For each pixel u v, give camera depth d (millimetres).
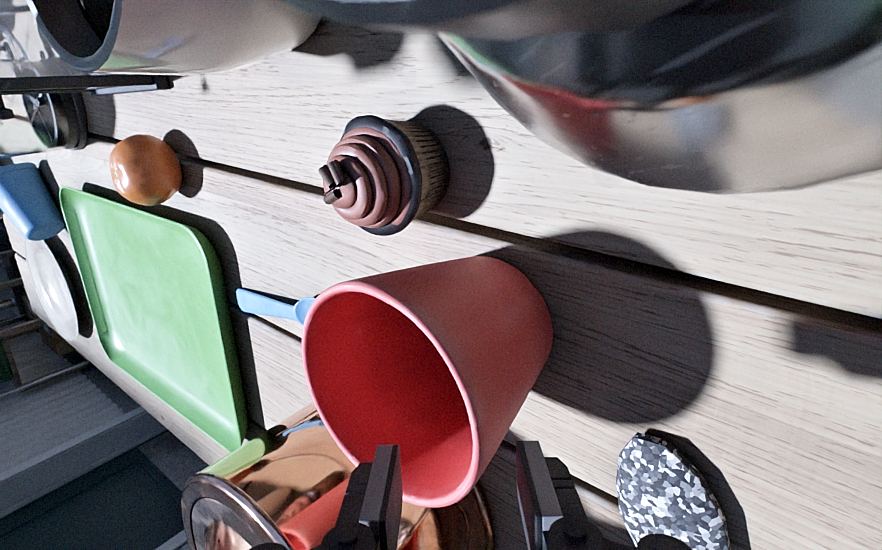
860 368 194
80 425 2835
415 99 287
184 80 432
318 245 382
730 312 216
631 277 240
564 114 72
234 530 301
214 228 474
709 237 213
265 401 511
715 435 236
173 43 244
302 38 312
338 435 259
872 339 189
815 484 215
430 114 284
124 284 652
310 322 244
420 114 288
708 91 55
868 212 179
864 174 79
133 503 2553
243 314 490
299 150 364
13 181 706
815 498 217
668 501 242
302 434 333
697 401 236
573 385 277
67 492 2604
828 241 188
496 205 274
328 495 294
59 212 739
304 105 347
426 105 284
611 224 238
